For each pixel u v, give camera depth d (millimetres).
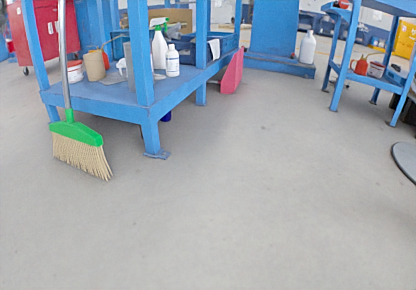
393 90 873
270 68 1722
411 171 618
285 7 1458
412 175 601
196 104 1079
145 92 590
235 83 1183
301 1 7530
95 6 2013
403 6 638
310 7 7521
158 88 750
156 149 720
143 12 477
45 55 1766
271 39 1637
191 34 1383
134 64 552
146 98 601
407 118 995
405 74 1876
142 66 546
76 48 2123
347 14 804
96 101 681
